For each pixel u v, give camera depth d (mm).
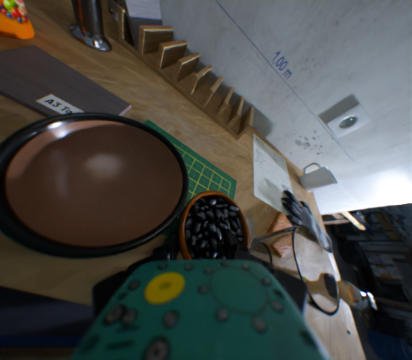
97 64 233
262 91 420
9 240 107
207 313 52
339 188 627
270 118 475
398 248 2460
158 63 300
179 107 310
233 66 393
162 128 252
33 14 207
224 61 390
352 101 375
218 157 308
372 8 260
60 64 187
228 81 426
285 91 402
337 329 275
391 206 2717
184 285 66
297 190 482
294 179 513
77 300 113
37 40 193
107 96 206
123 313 53
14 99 144
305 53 331
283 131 498
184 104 326
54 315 421
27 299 408
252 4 298
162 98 290
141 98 256
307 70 354
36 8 215
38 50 178
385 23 269
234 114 358
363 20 273
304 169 539
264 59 362
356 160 501
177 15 346
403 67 304
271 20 308
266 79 394
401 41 279
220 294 61
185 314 51
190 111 327
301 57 339
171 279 71
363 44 296
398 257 2410
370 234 2247
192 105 344
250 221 272
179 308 54
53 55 196
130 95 244
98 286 85
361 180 560
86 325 446
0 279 98
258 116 482
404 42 279
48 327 407
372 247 2722
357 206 683
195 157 262
